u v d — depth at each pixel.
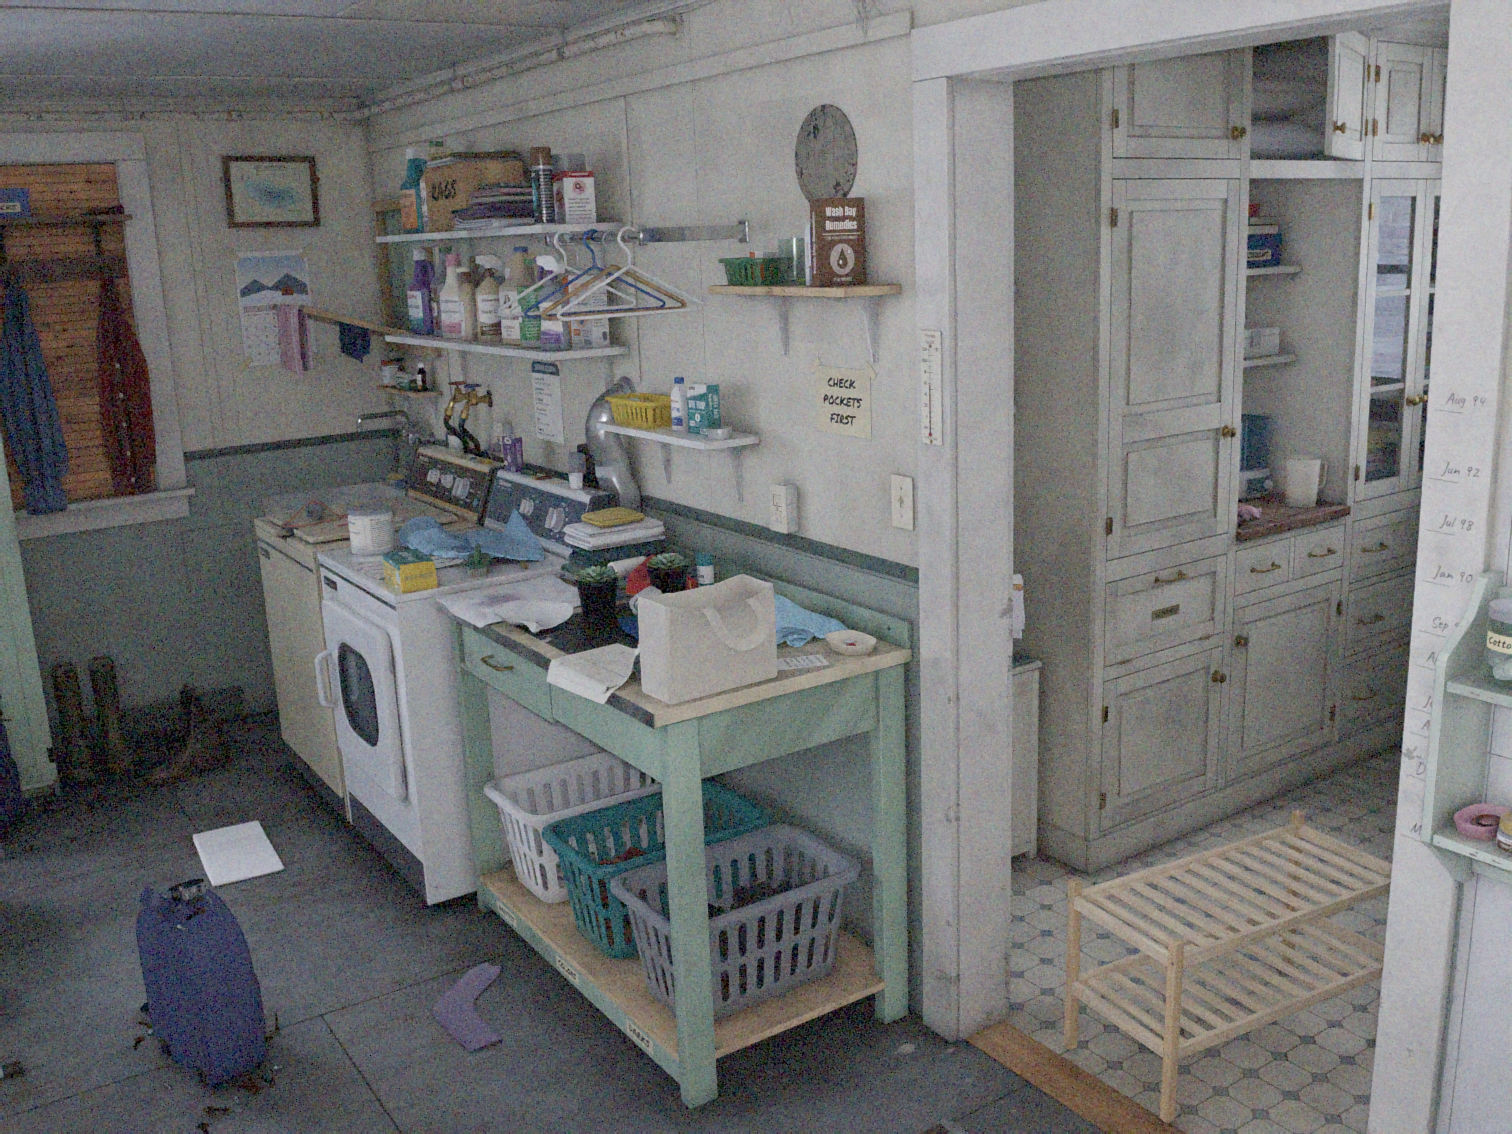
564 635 3.185
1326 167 3.936
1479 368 1.833
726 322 3.408
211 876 4.015
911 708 3.036
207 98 4.951
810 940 3.276
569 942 3.361
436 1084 2.992
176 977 2.963
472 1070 3.040
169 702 5.251
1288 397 4.401
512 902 3.577
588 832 3.647
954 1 2.572
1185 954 2.679
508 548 4.031
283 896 3.901
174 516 5.145
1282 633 4.199
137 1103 2.946
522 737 3.829
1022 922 3.602
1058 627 3.812
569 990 3.359
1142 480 3.709
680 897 2.764
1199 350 3.752
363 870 4.051
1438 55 4.163
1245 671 4.132
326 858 4.139
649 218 3.637
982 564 2.864
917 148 2.697
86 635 5.053
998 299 2.763
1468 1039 2.022
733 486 3.503
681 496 3.732
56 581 4.963
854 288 2.767
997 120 2.682
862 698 2.960
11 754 4.576
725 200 3.324
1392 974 2.094
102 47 3.693
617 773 3.891
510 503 4.246
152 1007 3.127
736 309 3.361
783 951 3.056
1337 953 3.372
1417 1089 2.086
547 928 3.434
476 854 3.736
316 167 5.234
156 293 4.971
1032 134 3.594
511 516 4.213
